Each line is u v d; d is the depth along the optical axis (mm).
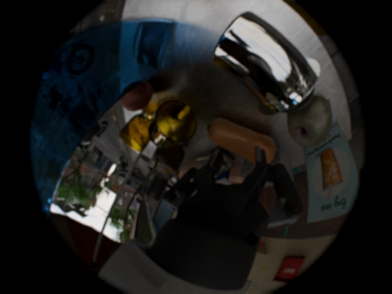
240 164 302
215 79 142
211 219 70
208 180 105
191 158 380
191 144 306
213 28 83
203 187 102
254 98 142
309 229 458
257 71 59
